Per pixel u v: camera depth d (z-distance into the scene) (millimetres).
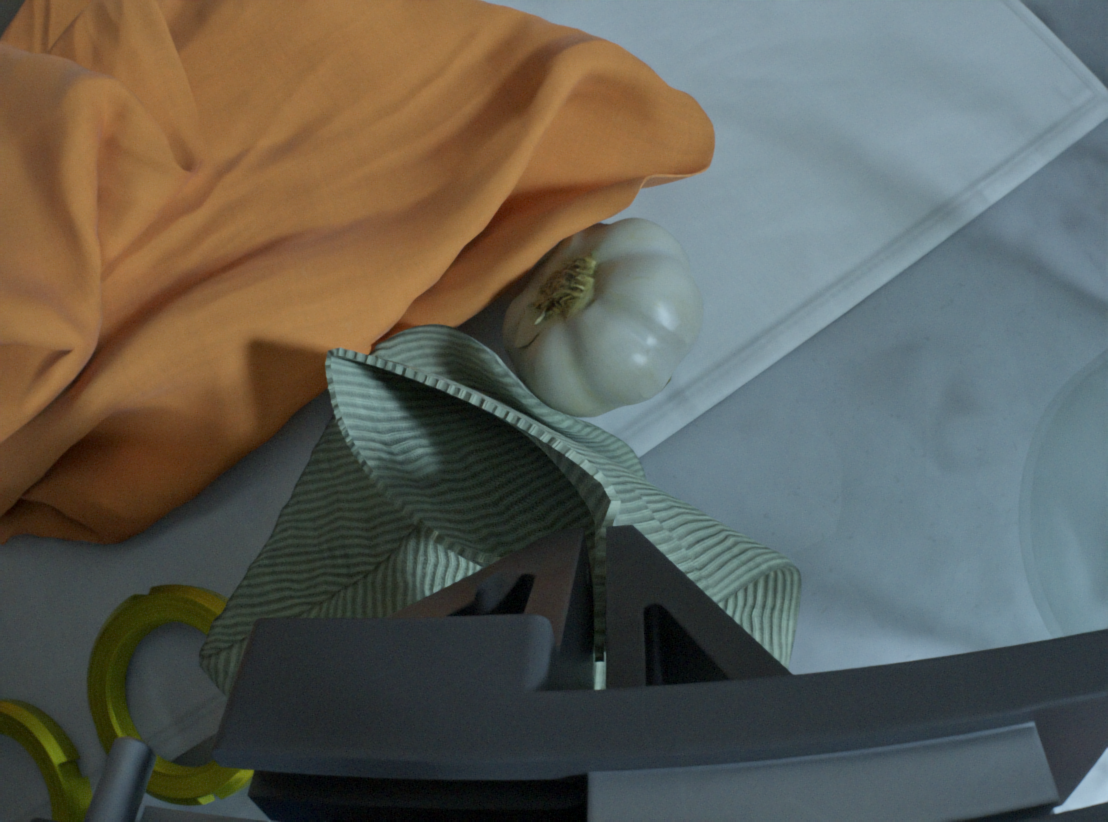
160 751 188
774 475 196
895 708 62
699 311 172
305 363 191
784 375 203
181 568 201
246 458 207
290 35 221
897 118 217
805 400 200
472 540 148
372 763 65
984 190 209
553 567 106
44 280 212
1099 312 199
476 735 66
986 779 57
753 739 62
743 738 63
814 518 193
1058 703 59
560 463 132
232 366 192
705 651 99
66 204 212
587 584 117
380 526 196
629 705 67
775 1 231
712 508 196
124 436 205
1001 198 210
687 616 105
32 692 195
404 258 200
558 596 96
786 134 218
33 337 195
